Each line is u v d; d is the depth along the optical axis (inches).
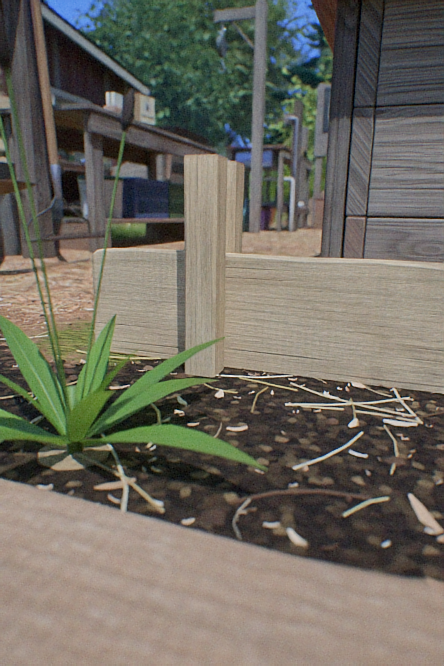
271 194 471.44
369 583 7.93
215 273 21.16
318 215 253.22
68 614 7.21
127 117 13.83
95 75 337.02
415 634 6.98
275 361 22.75
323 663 6.50
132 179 103.30
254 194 182.44
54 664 6.41
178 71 544.35
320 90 256.27
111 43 578.86
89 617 7.17
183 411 18.19
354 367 21.59
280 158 193.54
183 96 578.40
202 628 7.01
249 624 7.10
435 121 31.78
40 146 71.49
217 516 11.82
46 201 73.82
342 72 32.90
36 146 70.71
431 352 20.39
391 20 31.35
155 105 601.93
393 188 33.47
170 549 8.64
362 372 21.52
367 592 7.74
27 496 10.15
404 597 7.65
